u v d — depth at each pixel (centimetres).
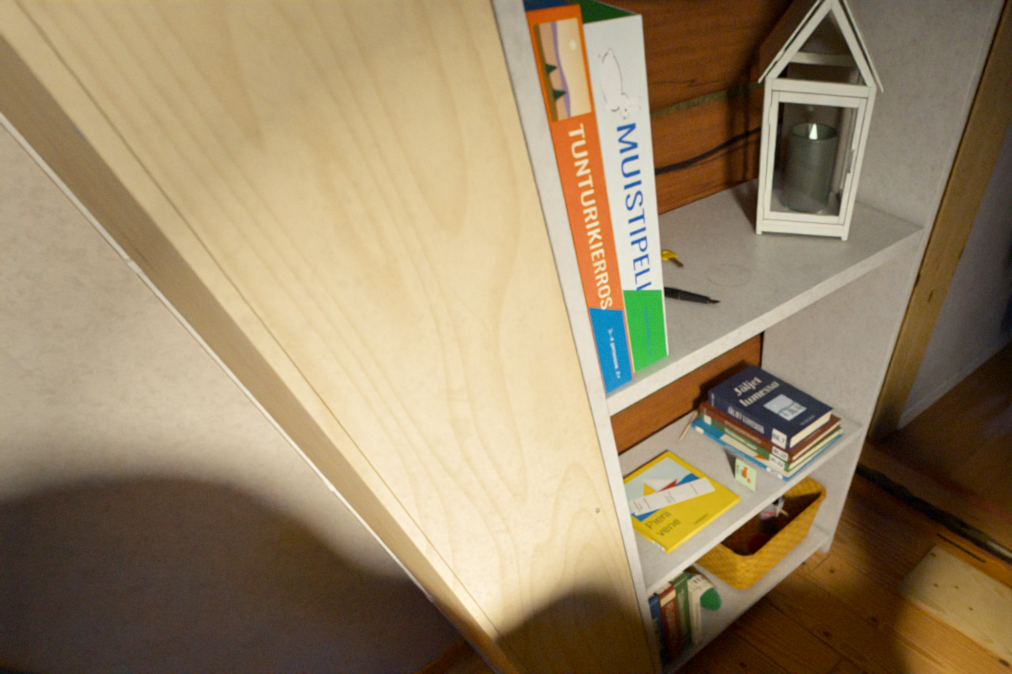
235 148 25.0
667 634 103.8
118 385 54.9
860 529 148.7
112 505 60.5
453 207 32.7
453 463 43.8
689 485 93.7
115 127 22.3
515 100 31.9
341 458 38.9
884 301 86.4
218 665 81.3
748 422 96.6
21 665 63.6
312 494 75.6
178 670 77.4
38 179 44.1
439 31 27.5
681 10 60.7
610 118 37.7
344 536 83.1
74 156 26.9
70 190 37.6
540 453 49.8
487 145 32.0
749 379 100.3
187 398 59.5
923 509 142.6
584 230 40.7
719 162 76.7
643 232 45.2
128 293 51.5
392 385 36.6
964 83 62.6
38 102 23.6
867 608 134.9
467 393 40.9
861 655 127.7
